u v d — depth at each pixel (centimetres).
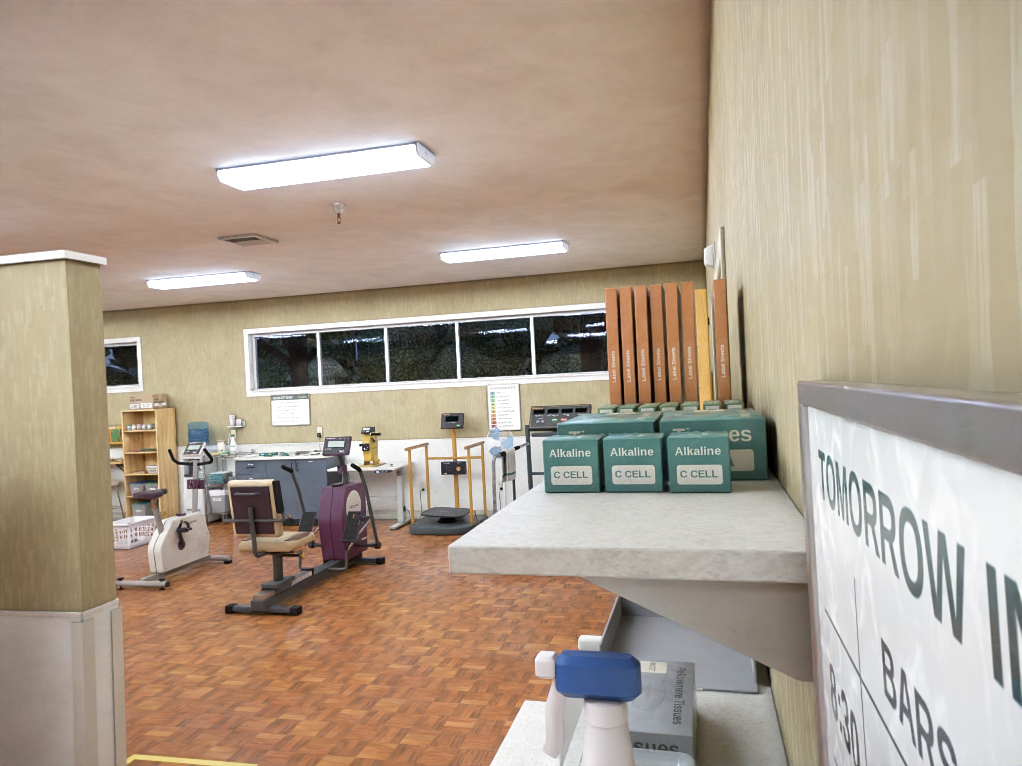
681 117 371.1
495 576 643.9
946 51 22.4
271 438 994.7
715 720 101.8
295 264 742.4
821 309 46.7
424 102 334.6
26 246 606.7
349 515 675.0
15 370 249.5
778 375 75.3
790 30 56.3
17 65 284.9
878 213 31.2
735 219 145.6
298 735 368.5
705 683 112.8
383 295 948.0
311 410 978.1
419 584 630.6
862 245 34.4
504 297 905.2
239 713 397.7
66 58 280.1
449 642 486.5
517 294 900.7
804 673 59.7
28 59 280.2
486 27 267.7
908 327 27.4
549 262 805.2
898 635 26.4
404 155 389.3
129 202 483.6
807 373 54.3
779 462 78.9
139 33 262.7
